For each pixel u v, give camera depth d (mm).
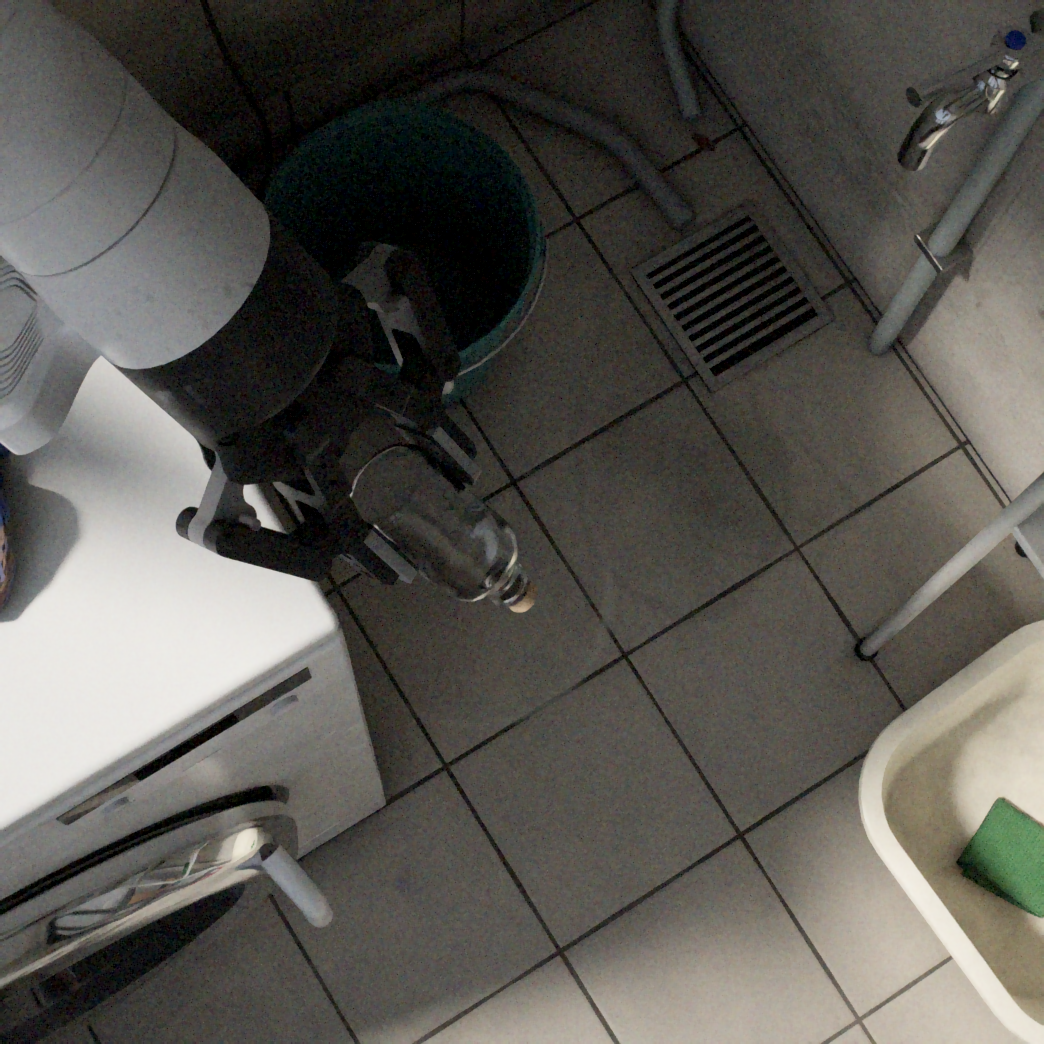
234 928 1753
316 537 727
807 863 1791
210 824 1206
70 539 970
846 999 1761
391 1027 1737
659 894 1778
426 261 1922
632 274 1928
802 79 1804
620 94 1983
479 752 1804
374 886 1768
